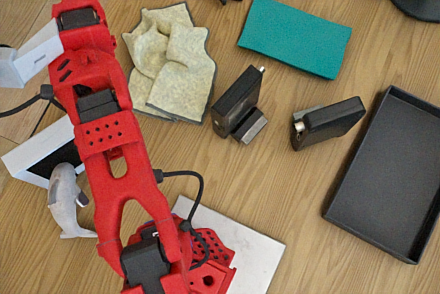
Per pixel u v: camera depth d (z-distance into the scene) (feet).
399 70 2.139
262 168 2.038
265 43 2.120
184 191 2.019
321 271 1.926
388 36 2.183
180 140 2.076
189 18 2.218
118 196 1.186
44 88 1.256
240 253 1.920
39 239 1.980
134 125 1.219
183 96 2.087
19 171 1.655
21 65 1.224
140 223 1.989
